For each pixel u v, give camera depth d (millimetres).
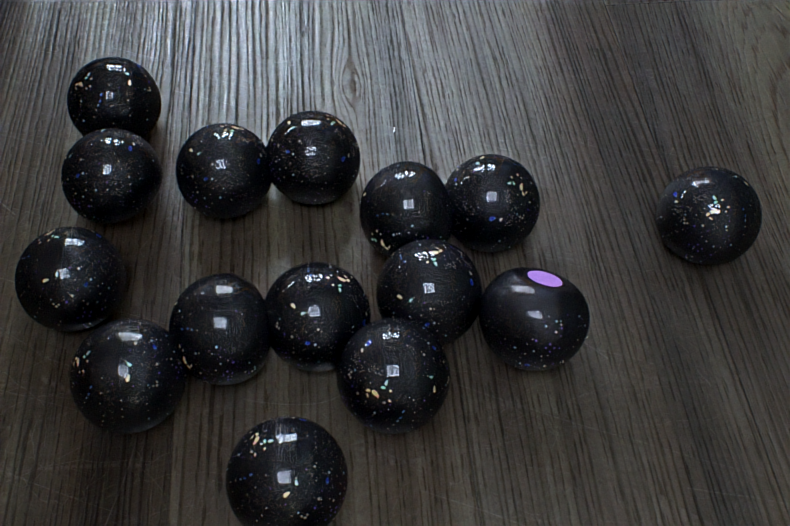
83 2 773
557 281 540
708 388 560
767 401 555
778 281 608
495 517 510
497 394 556
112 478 522
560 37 753
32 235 625
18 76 719
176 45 742
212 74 722
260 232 629
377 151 675
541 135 686
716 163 671
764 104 708
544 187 655
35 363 566
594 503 516
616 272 611
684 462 531
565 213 641
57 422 542
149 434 538
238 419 545
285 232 629
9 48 738
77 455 530
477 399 554
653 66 733
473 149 677
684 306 596
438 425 543
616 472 527
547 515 511
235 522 507
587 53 741
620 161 671
